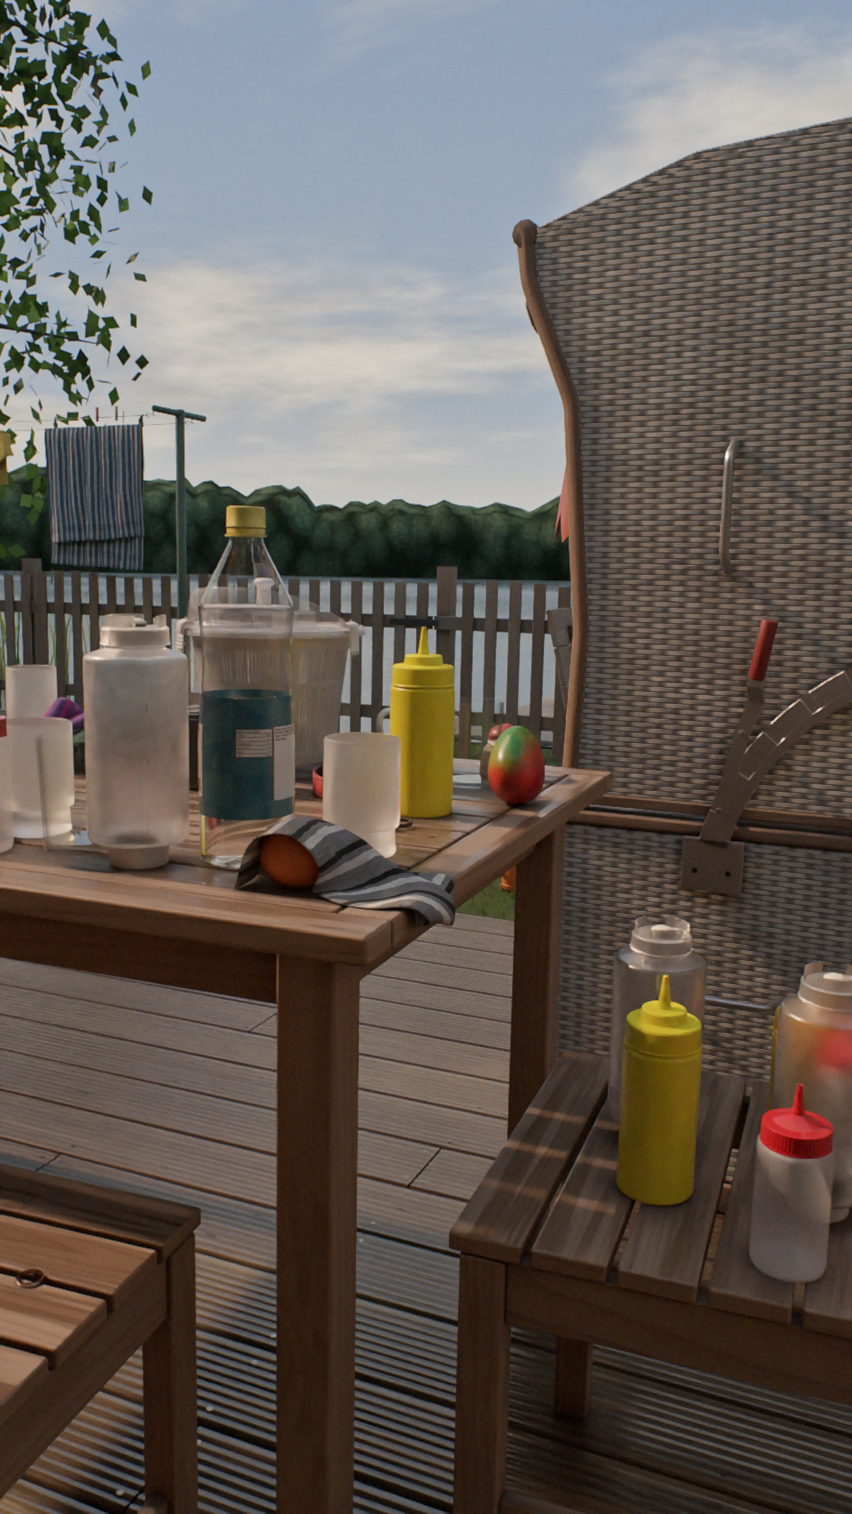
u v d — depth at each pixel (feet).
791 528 5.623
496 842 3.827
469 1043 8.370
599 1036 6.337
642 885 6.131
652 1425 4.650
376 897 3.136
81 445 21.491
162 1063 7.924
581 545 6.026
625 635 6.004
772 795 5.827
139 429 20.950
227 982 3.286
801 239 5.436
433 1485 4.325
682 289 5.669
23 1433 2.711
